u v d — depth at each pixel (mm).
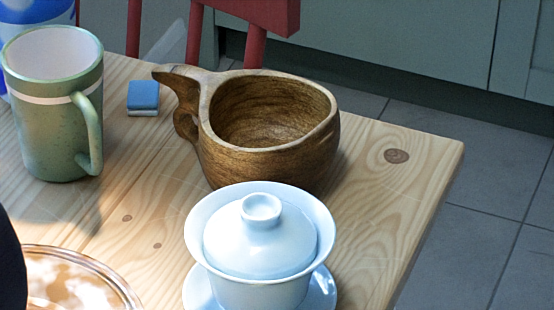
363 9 2223
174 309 920
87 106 953
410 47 2231
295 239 863
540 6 2098
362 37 2257
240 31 2418
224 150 971
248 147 1048
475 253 2061
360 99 2371
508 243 2080
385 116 2333
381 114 2337
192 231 879
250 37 1131
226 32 2432
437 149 1062
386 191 1021
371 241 976
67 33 1013
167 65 1045
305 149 967
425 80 2320
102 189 1019
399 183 1028
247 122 1056
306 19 2282
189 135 1066
